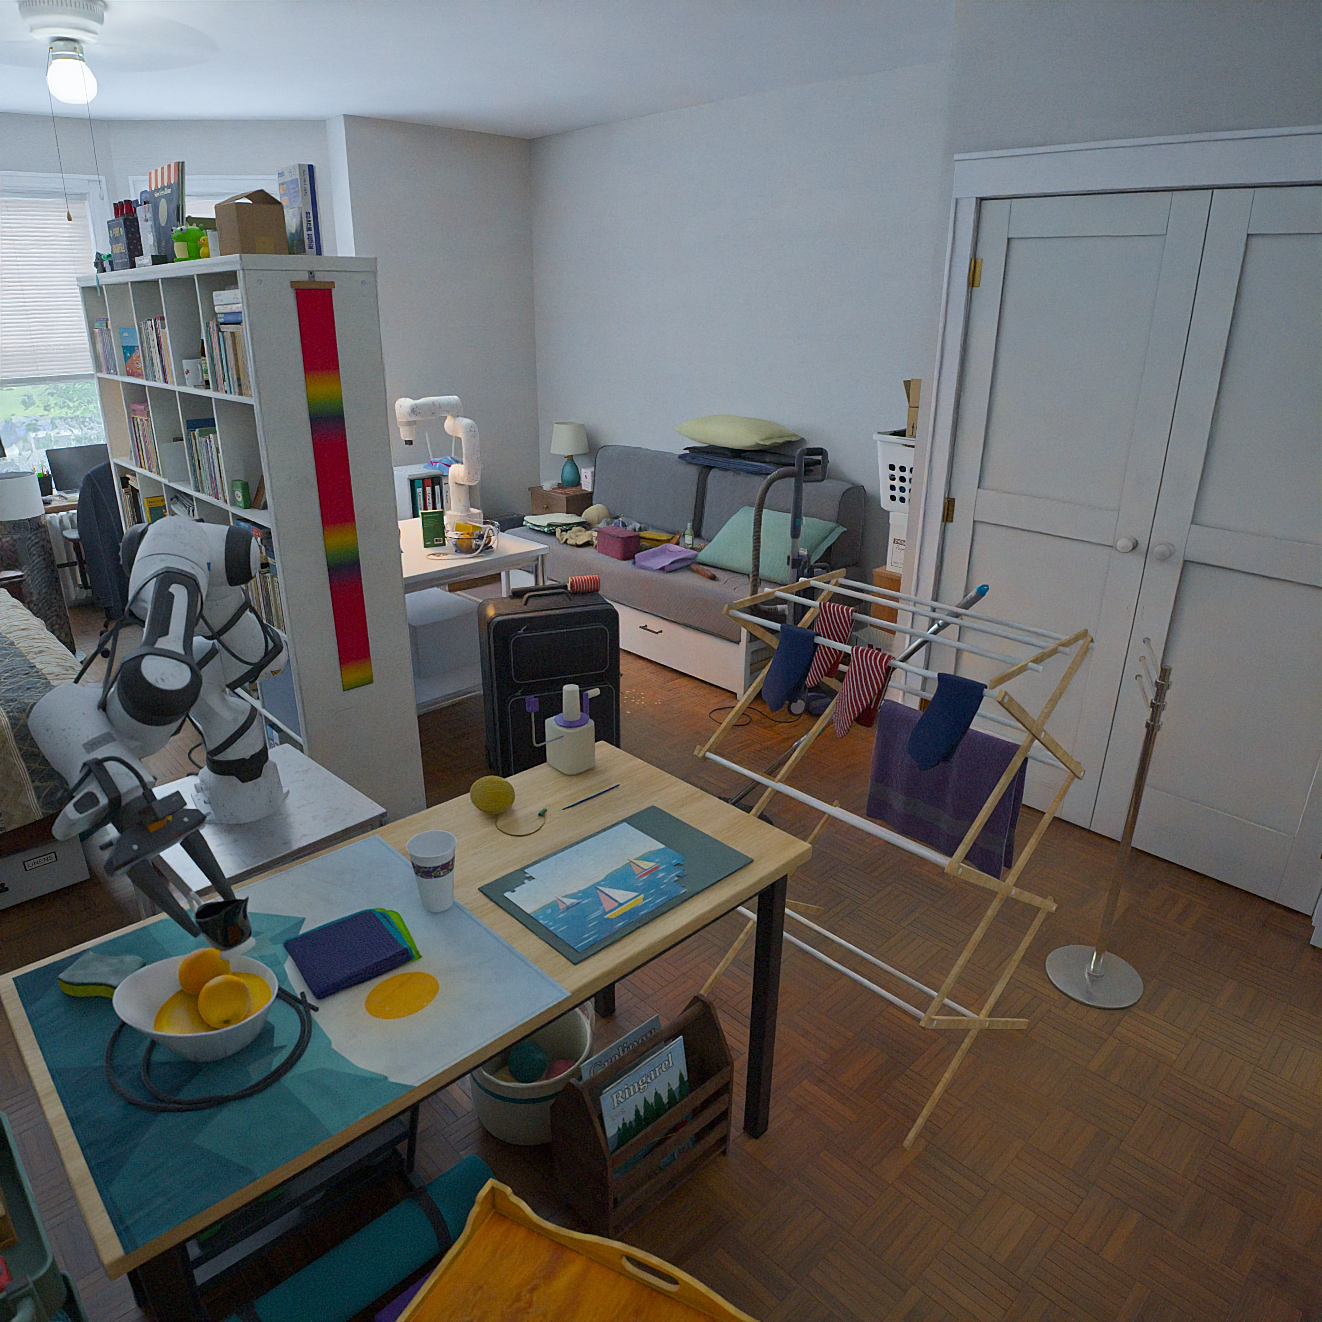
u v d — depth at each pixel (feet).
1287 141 7.254
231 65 12.472
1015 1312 5.218
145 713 3.792
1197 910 8.886
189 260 8.760
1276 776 8.685
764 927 5.768
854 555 14.777
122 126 15.883
